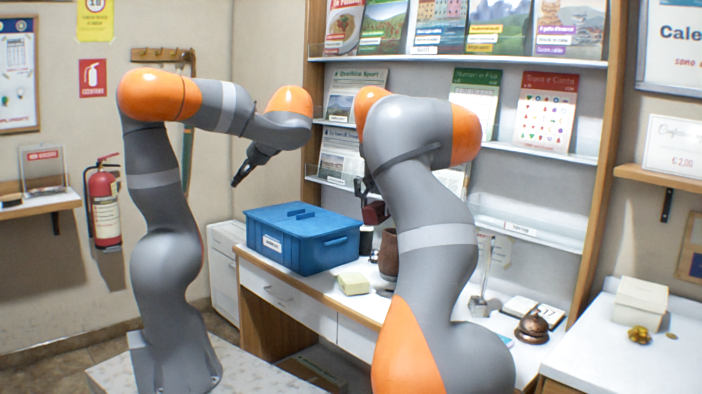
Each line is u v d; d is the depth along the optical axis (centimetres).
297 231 157.9
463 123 74.7
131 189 98.3
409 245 70.7
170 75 93.9
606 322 104.1
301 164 200.9
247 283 182.3
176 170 102.6
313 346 227.8
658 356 87.0
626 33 105.5
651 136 100.1
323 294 144.7
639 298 98.4
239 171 127.7
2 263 184.5
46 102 187.3
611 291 120.9
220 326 262.8
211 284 273.8
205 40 241.8
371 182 126.9
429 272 67.1
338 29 182.0
